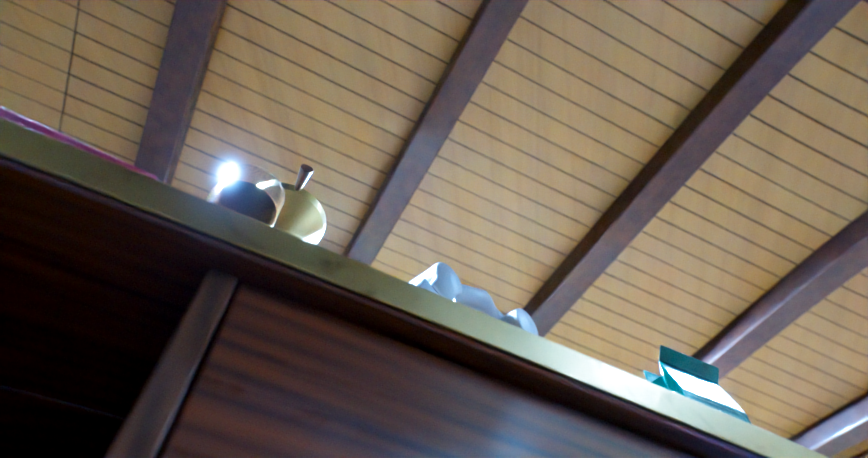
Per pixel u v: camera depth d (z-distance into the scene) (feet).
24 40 7.958
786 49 7.268
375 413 1.225
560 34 7.638
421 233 9.543
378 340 1.385
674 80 7.940
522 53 7.795
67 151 1.269
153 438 0.980
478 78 7.592
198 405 1.058
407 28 7.658
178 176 9.076
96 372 1.537
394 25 7.642
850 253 8.981
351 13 7.580
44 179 1.205
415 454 1.197
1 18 7.817
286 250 1.355
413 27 7.648
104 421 1.654
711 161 8.622
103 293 1.377
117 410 1.625
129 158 8.923
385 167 8.855
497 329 1.508
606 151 8.580
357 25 7.661
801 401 11.517
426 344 1.441
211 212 1.334
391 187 8.583
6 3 7.707
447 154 8.692
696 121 7.965
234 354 1.172
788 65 7.379
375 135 8.554
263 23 7.694
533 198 9.083
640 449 1.542
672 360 2.397
